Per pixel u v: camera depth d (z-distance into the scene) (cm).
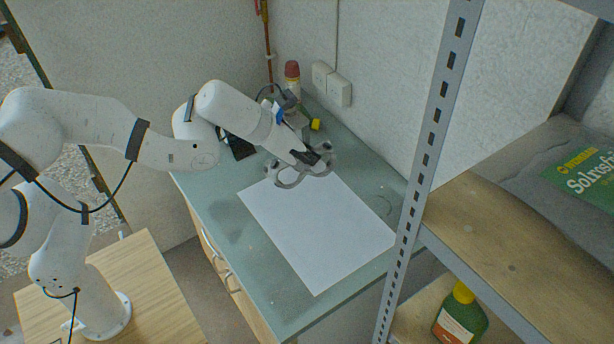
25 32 125.2
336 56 138.8
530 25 80.0
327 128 152.8
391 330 95.9
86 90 145.9
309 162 96.7
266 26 164.6
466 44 43.6
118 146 72.5
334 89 141.6
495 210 66.5
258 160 143.0
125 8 136.9
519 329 56.7
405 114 122.5
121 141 71.6
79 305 93.4
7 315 198.7
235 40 167.3
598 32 69.1
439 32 99.0
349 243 120.1
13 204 74.8
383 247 118.9
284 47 167.6
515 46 84.4
